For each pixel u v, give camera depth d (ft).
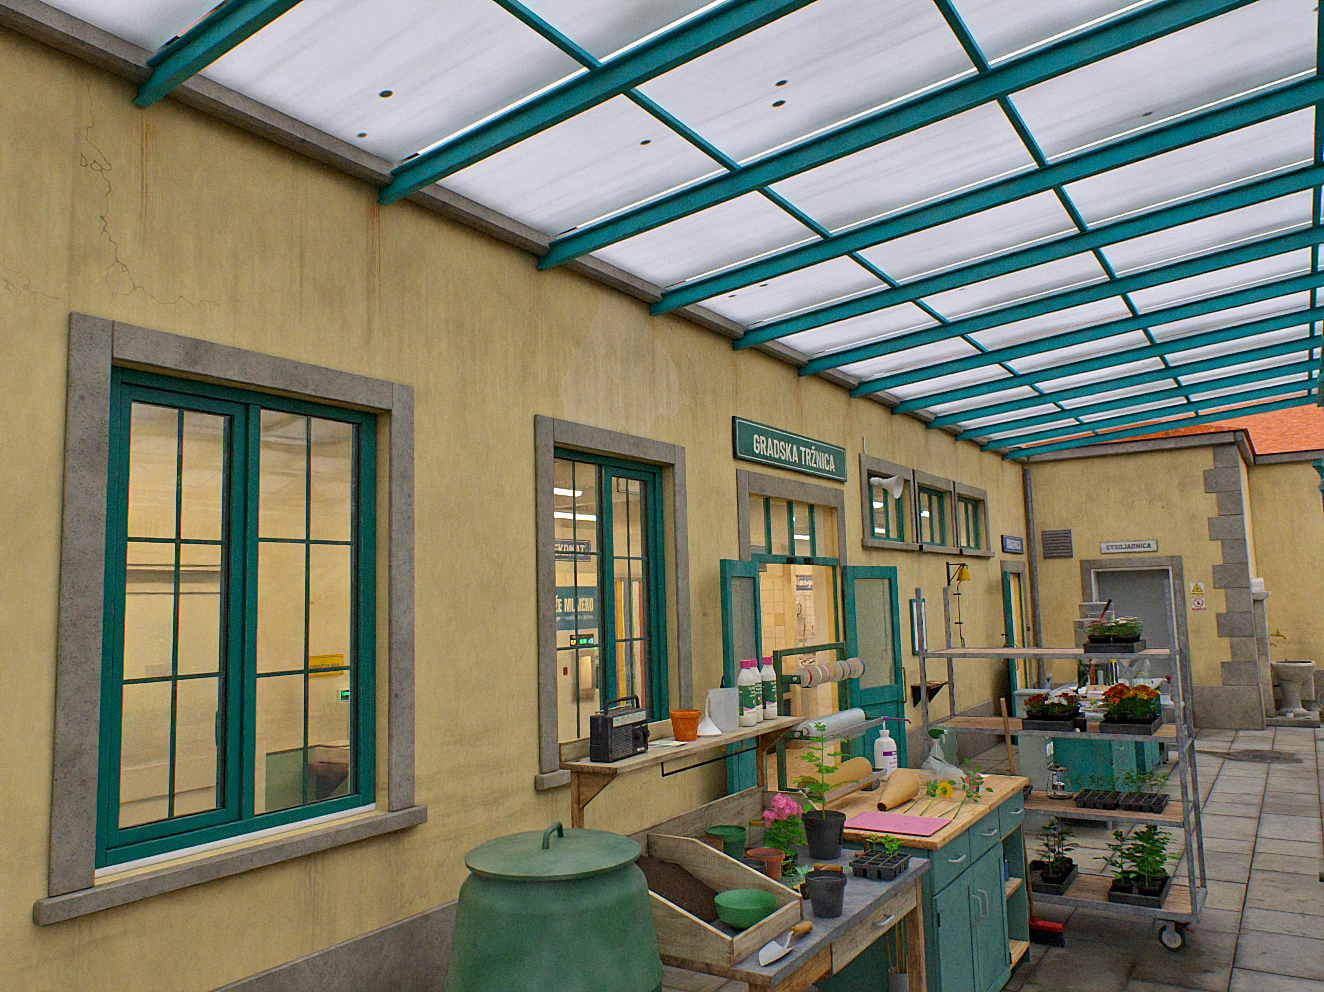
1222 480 42.083
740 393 23.099
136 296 11.024
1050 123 14.764
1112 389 31.409
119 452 11.014
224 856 11.176
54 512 10.106
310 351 12.943
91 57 10.632
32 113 10.249
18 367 9.932
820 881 9.814
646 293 19.435
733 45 12.037
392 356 14.132
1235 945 16.458
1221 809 26.495
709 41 11.118
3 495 9.719
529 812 15.767
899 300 20.824
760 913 9.416
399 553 13.830
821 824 12.002
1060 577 45.420
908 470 32.540
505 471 15.961
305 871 12.231
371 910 13.021
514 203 15.598
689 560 20.544
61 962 9.810
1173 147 14.876
